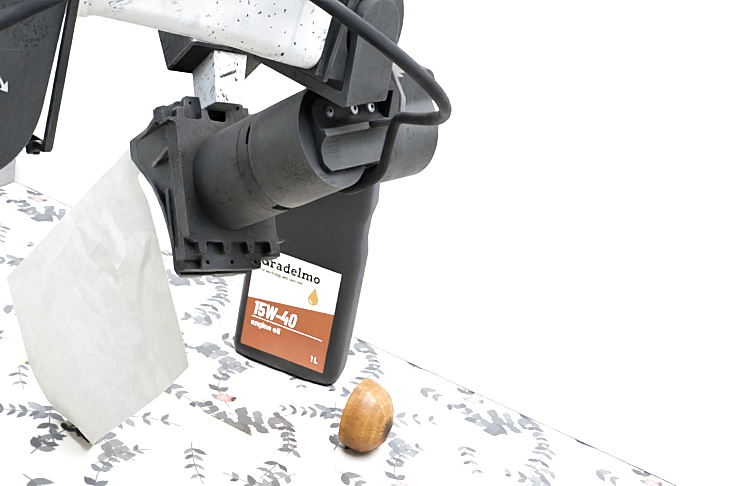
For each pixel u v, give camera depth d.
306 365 1.091
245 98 1.190
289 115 0.680
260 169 0.698
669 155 1.022
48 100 1.297
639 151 1.032
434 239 1.135
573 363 1.103
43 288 0.934
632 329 1.071
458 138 1.101
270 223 0.782
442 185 1.119
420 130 0.741
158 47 1.220
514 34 1.056
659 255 1.045
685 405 1.067
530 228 1.091
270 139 0.689
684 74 1.001
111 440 0.948
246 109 0.799
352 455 1.008
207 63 0.755
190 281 1.225
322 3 0.483
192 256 0.737
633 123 1.029
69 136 1.296
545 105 1.058
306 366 1.091
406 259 1.153
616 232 1.057
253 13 0.599
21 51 0.480
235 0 0.587
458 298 1.139
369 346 1.190
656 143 1.024
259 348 1.100
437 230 1.132
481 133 1.090
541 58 1.050
